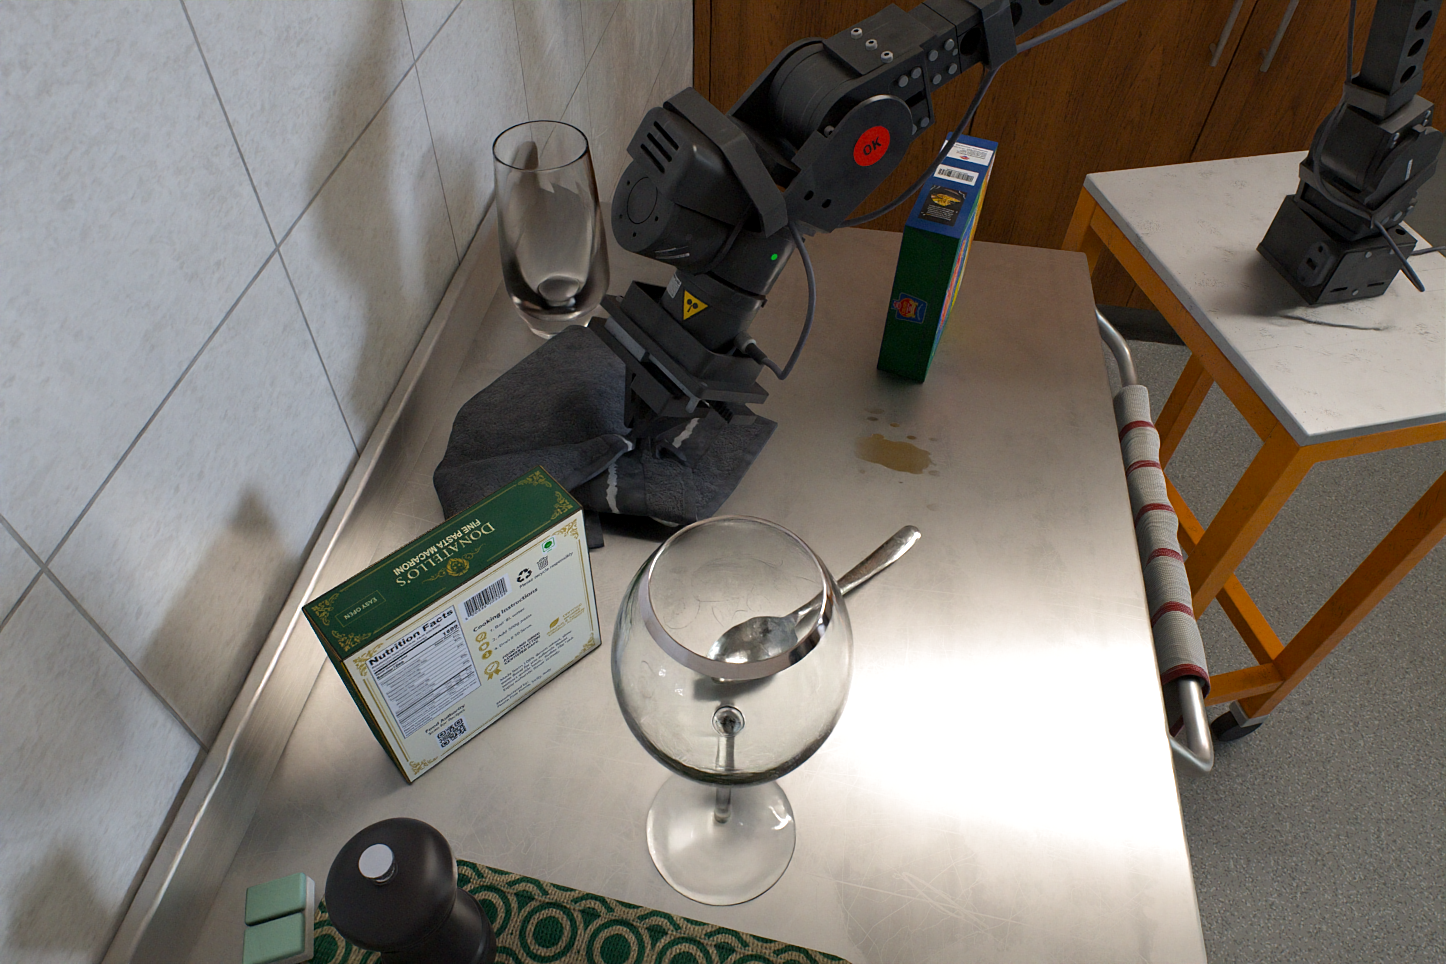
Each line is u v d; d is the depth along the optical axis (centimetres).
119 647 39.7
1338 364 89.6
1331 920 130.1
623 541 61.3
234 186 43.6
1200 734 58.8
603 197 116.5
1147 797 51.1
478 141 73.2
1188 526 148.3
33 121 32.0
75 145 34.0
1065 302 78.2
